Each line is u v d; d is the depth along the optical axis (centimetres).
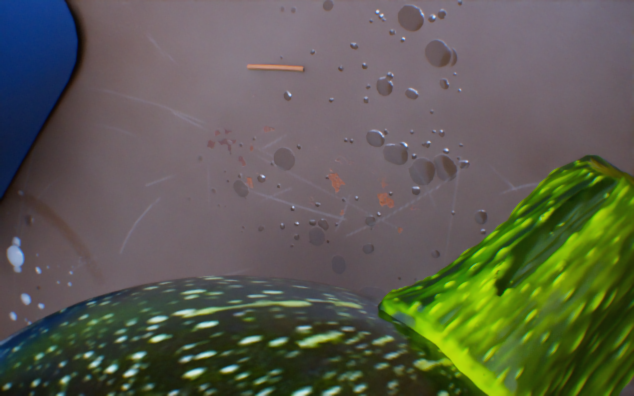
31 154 28.6
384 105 24.9
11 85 24.3
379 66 24.7
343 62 25.0
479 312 11.6
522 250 12.1
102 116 27.5
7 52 23.9
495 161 24.4
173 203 27.5
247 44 25.6
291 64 25.4
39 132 28.3
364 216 25.8
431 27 24.0
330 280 26.6
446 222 25.2
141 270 28.4
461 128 24.4
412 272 25.8
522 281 11.7
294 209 26.4
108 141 27.6
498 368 11.3
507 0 23.3
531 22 23.2
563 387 11.7
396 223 25.6
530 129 23.9
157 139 27.1
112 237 28.4
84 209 28.5
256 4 25.3
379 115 25.0
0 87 23.9
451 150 24.7
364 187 25.6
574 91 23.3
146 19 26.3
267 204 26.6
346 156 25.6
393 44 24.4
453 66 24.1
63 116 27.9
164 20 26.2
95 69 27.2
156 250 28.0
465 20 23.7
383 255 25.9
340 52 24.9
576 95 23.3
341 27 24.7
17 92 24.7
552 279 11.6
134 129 27.3
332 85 25.2
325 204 26.1
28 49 24.6
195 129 26.7
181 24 26.1
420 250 25.6
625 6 22.4
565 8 22.9
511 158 24.2
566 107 23.5
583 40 23.0
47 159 28.5
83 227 28.6
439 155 24.8
